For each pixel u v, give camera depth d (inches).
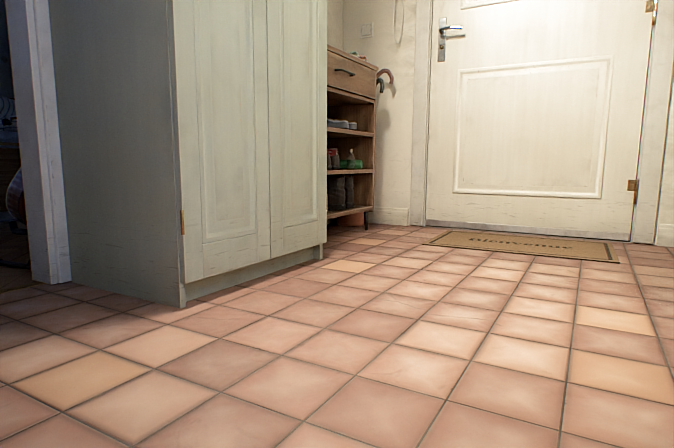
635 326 39.82
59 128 50.38
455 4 91.85
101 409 26.01
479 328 39.11
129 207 45.89
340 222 101.76
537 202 88.78
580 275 57.87
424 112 97.25
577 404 26.87
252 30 48.62
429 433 23.90
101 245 49.15
